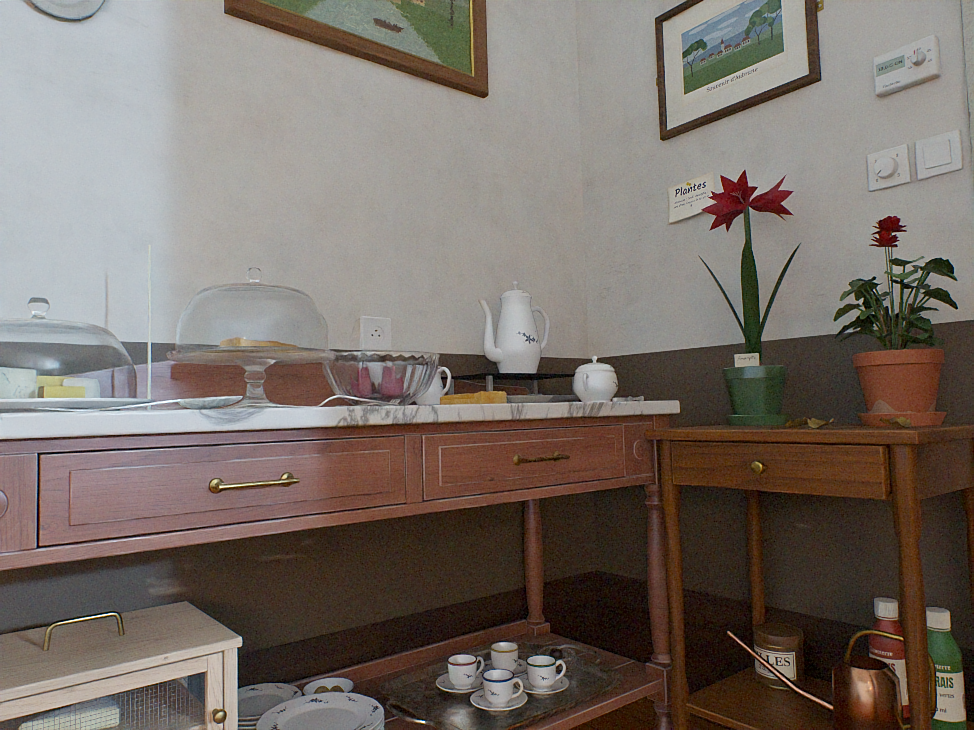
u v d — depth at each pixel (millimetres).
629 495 2033
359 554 1636
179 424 913
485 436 1255
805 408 1634
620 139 2084
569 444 1379
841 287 1575
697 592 1845
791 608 1651
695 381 1867
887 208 1503
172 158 1433
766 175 1720
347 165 1685
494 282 1949
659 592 1540
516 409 1277
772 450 1272
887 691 1227
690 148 1893
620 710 1879
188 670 1008
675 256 1924
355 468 1086
